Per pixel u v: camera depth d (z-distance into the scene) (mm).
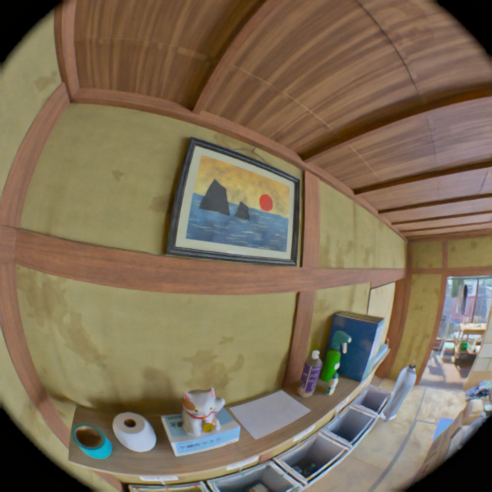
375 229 1106
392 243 1407
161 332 367
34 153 170
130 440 123
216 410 258
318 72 265
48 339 183
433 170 452
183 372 376
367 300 981
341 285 759
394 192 766
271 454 474
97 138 301
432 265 1598
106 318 298
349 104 338
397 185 644
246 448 219
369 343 534
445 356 1293
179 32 166
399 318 1843
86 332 260
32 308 173
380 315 1205
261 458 435
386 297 1294
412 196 743
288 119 456
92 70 182
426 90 166
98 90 257
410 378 852
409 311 1766
